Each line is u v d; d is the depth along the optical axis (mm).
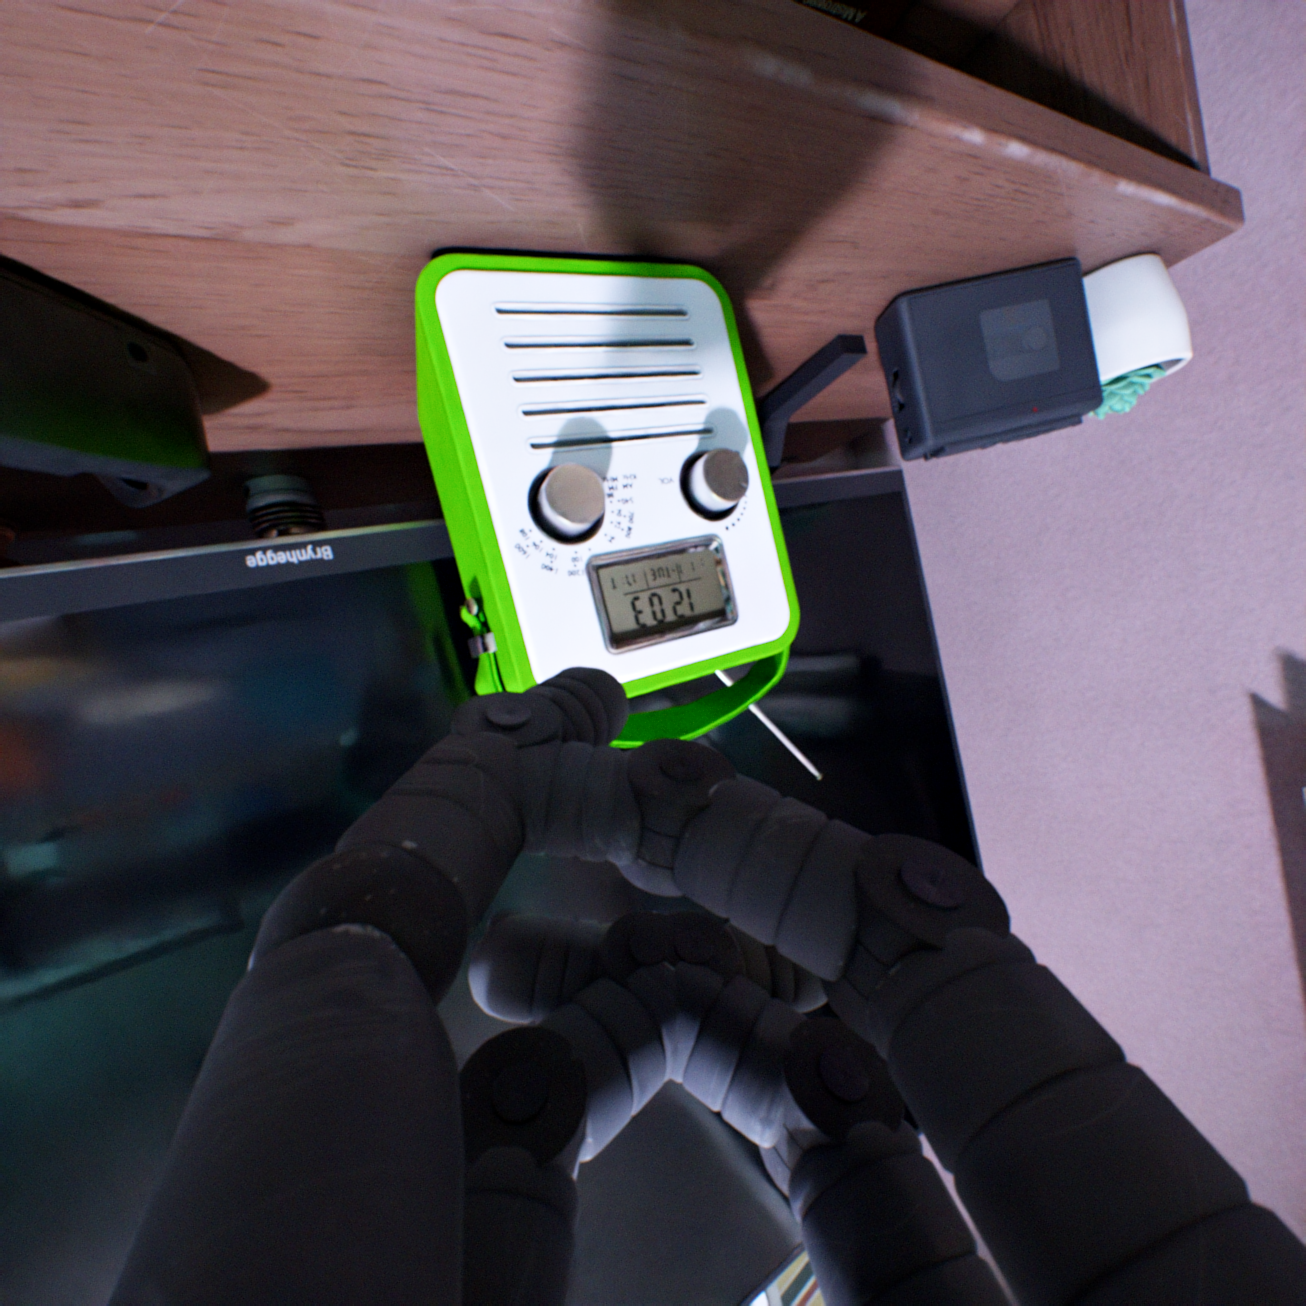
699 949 96
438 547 319
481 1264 58
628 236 218
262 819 275
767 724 359
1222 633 512
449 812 64
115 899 249
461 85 148
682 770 79
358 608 298
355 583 298
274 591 281
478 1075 74
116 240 167
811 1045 84
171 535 439
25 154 138
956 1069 51
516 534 203
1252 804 524
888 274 294
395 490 428
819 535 457
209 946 263
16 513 318
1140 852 615
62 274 174
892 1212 67
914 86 194
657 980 90
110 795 249
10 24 114
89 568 249
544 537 207
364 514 503
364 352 250
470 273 198
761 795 76
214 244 177
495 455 200
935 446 324
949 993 54
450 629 320
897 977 58
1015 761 712
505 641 204
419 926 53
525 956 92
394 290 216
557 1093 73
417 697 310
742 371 247
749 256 250
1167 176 289
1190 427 497
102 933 246
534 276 208
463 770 71
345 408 293
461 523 231
